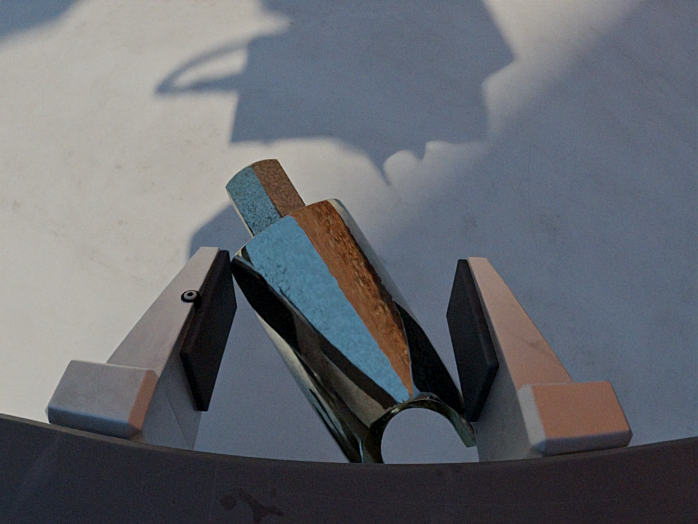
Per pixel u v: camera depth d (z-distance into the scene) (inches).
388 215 8.39
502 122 9.18
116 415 2.00
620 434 2.04
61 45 7.86
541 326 8.55
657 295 9.22
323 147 8.41
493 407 2.82
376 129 8.65
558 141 9.36
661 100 10.38
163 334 2.71
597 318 8.81
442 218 8.56
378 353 3.12
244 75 8.40
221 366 7.47
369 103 8.72
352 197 8.34
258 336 7.66
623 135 9.81
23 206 7.24
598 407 2.18
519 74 9.51
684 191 9.95
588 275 8.93
